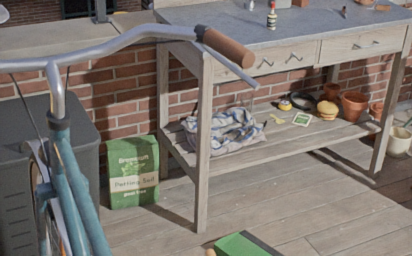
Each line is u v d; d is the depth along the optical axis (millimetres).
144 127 2713
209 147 2273
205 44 918
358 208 2695
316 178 2895
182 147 2541
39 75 2338
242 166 2445
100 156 2675
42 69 916
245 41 2118
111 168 2482
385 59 3279
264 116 2821
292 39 2176
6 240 1984
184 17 2321
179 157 2519
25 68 901
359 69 3218
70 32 2396
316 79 3096
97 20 2517
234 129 2603
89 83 2463
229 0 2541
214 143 2470
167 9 2399
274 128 2721
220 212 2626
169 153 2863
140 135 2725
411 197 2788
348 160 3055
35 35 2351
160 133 2695
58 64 923
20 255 2046
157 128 2717
